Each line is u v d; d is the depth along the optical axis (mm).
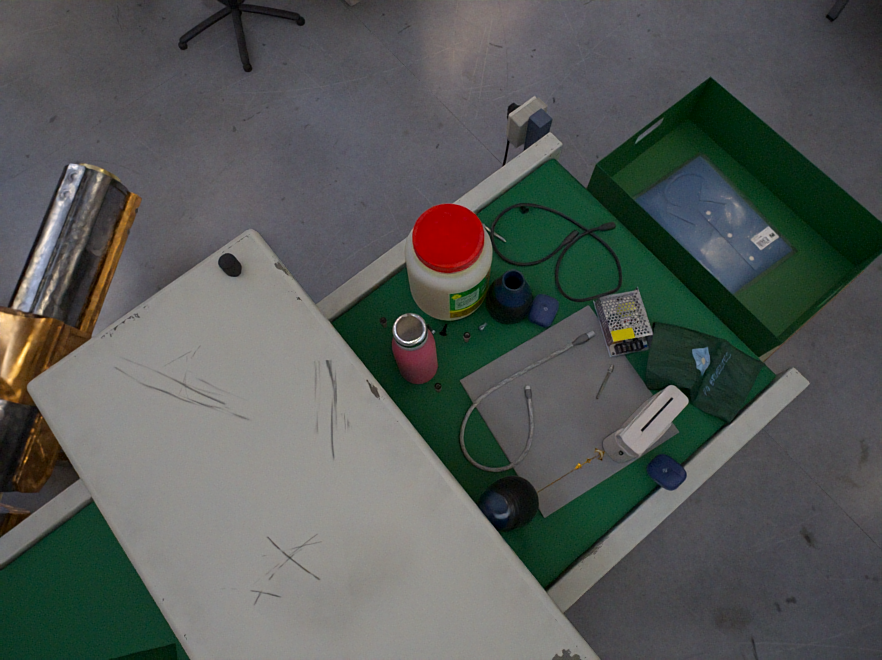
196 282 883
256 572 761
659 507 1047
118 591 1039
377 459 800
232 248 898
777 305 1478
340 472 796
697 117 1617
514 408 1114
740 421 1088
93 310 1698
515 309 1086
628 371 1129
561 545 1044
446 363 1147
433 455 803
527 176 1265
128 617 1026
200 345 854
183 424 820
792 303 1479
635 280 1188
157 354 851
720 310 1397
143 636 1016
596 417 1105
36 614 1031
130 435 817
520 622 736
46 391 839
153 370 844
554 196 1249
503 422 1106
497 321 1170
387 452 802
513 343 1156
